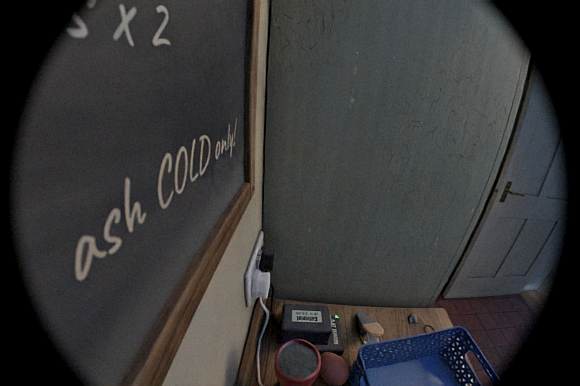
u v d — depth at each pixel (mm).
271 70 398
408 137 426
